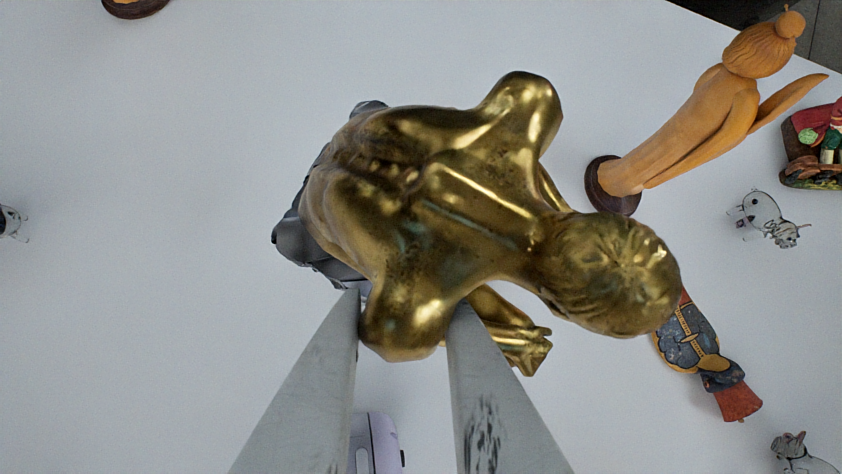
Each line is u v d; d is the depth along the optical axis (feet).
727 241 2.257
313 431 0.449
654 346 2.087
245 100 2.144
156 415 1.790
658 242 0.458
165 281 1.912
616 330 0.463
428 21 2.362
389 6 2.357
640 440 1.980
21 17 2.115
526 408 0.476
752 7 3.581
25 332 1.807
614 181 2.095
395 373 1.930
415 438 1.878
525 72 0.591
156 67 2.133
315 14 2.296
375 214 0.555
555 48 2.412
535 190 0.552
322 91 2.200
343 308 0.597
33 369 1.779
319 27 2.281
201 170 2.041
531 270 0.502
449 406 1.923
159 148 2.043
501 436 0.449
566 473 0.420
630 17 2.517
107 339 1.834
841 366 2.169
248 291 1.941
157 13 2.198
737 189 2.334
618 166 2.058
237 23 2.234
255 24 2.244
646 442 1.981
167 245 1.948
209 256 1.957
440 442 1.885
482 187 0.527
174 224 1.972
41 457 1.713
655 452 1.975
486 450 0.436
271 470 0.416
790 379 2.124
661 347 2.056
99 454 1.737
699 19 2.569
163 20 2.193
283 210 2.041
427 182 0.532
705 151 1.639
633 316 0.449
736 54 1.423
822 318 2.217
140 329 1.857
